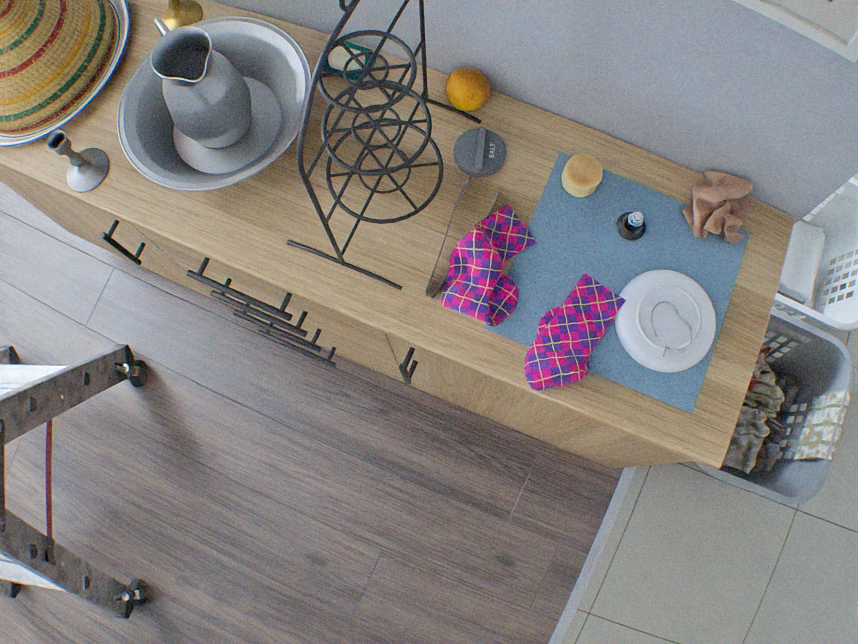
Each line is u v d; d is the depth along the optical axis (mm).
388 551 1710
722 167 1038
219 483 1752
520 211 1065
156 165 1007
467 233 1002
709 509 1722
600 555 1700
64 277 1889
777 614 1646
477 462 1761
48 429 1397
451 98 1062
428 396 1801
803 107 814
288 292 1128
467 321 1026
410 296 1035
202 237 1061
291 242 1048
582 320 1004
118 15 1166
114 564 1698
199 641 1652
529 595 1679
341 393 1805
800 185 978
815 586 1660
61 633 1645
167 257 1373
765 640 1630
